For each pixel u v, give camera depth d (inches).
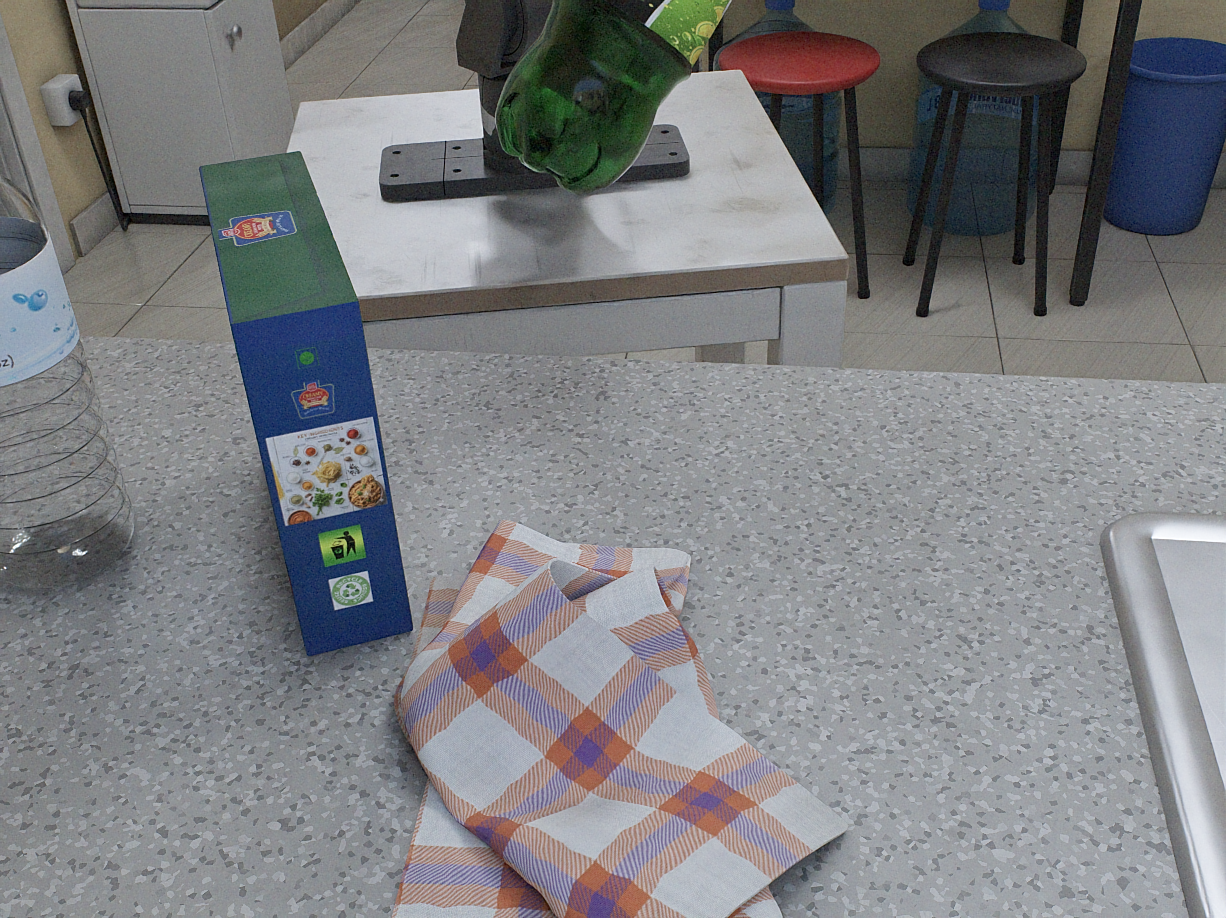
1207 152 102.87
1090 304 98.09
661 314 29.79
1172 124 101.30
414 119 37.74
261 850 15.11
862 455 21.13
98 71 109.46
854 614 18.01
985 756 15.82
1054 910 14.02
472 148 34.62
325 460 16.20
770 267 29.32
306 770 16.09
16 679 17.65
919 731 16.19
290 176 18.40
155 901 14.60
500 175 33.03
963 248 106.70
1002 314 97.41
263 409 15.56
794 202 31.87
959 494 20.16
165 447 22.19
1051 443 21.19
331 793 15.77
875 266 104.77
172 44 107.10
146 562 19.62
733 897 13.37
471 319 29.38
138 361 24.66
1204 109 100.34
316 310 15.12
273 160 18.93
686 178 33.37
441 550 19.56
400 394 23.29
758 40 95.18
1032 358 92.05
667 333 30.08
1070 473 20.49
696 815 14.45
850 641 17.57
